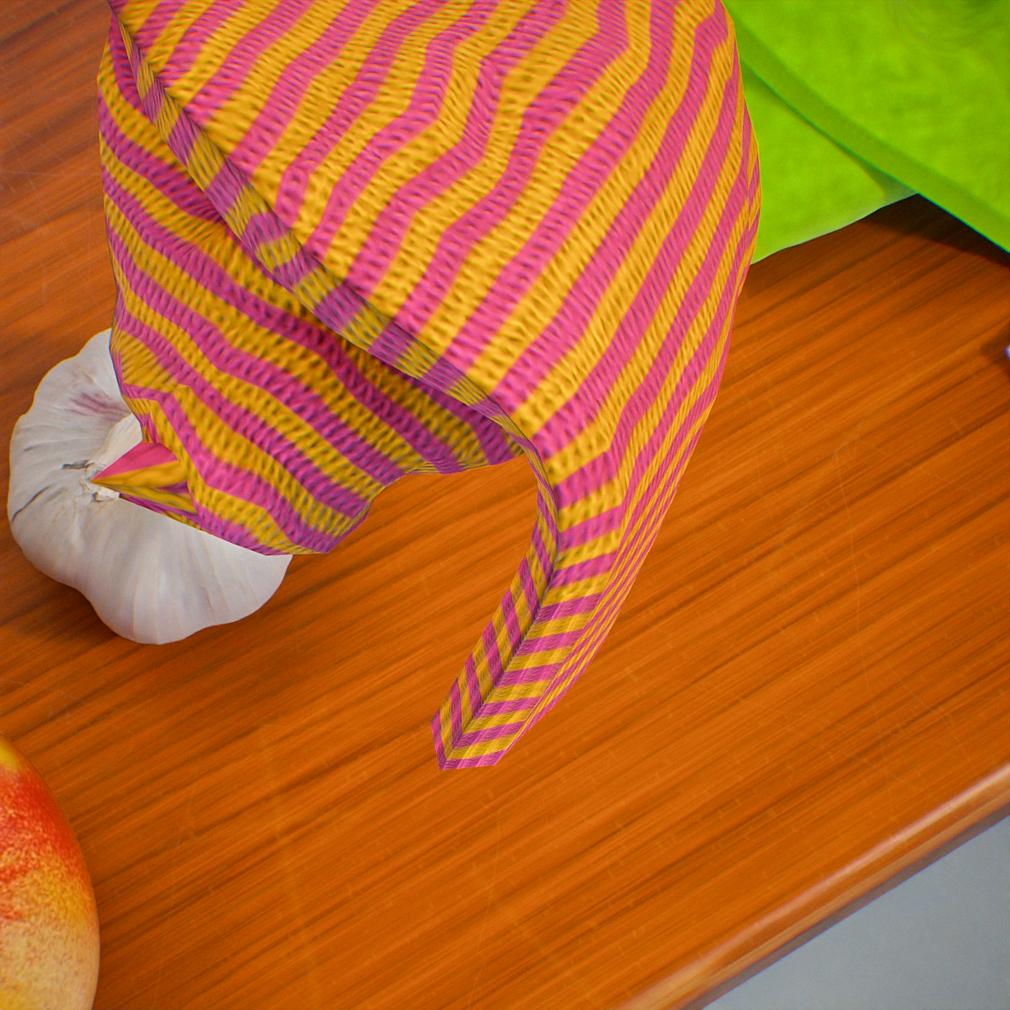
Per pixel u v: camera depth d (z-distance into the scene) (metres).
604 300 0.287
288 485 0.307
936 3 0.497
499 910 0.473
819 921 0.478
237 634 0.484
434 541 0.489
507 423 0.281
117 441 0.440
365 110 0.292
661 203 0.299
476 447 0.309
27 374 0.496
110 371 0.456
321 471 0.307
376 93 0.293
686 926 0.472
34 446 0.457
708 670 0.483
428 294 0.279
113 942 0.471
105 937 0.471
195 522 0.315
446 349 0.278
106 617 0.462
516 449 0.312
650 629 0.485
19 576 0.487
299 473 0.307
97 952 0.432
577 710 0.481
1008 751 0.480
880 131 0.478
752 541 0.489
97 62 0.511
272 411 0.304
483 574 0.487
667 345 0.295
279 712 0.481
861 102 0.476
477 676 0.310
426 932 0.472
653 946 0.471
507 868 0.474
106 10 0.513
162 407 0.311
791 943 0.483
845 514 0.490
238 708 0.481
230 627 0.485
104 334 0.466
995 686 0.483
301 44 0.297
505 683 0.305
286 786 0.478
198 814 0.476
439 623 0.485
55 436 0.454
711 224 0.307
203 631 0.484
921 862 0.488
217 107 0.288
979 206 0.488
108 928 0.471
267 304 0.304
